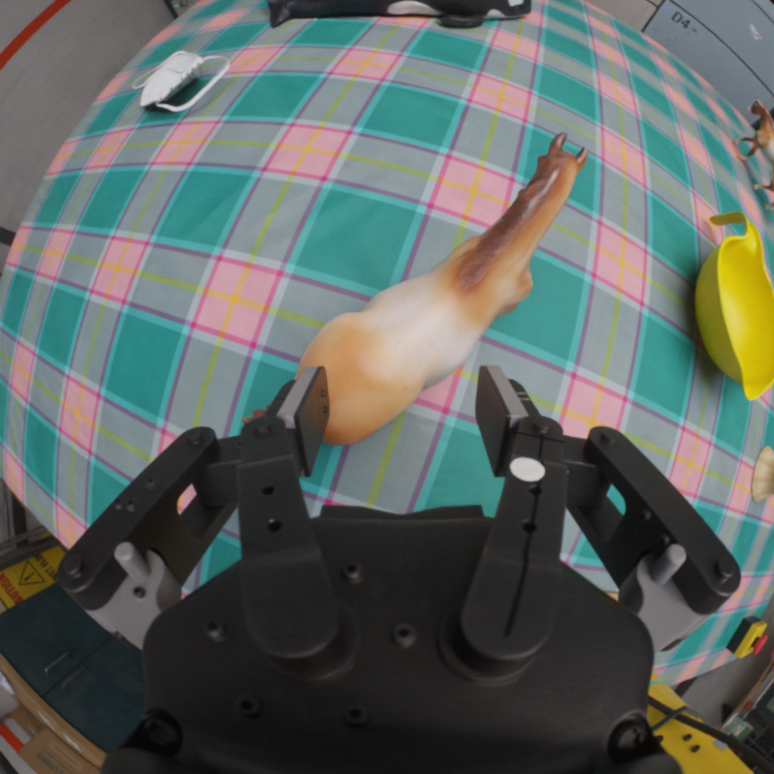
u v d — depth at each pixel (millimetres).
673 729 71
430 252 262
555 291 262
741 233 261
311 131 264
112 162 265
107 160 265
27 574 751
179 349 263
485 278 134
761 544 257
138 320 263
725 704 524
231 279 263
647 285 261
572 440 85
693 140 262
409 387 139
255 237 263
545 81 263
